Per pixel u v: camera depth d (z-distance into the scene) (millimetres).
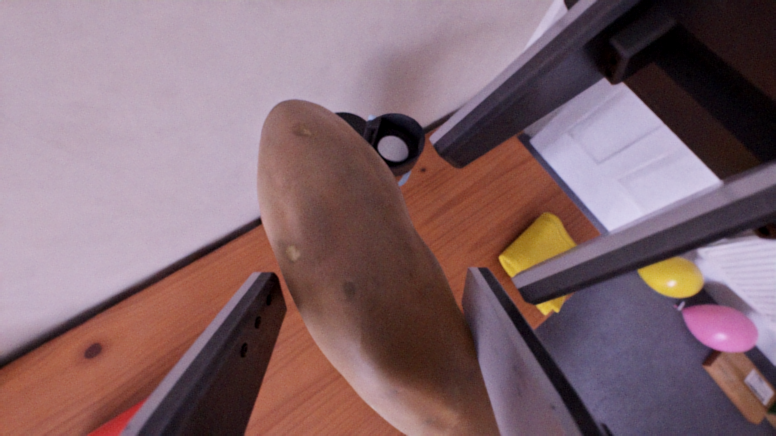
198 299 402
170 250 394
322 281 78
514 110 78
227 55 217
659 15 61
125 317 384
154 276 427
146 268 396
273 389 378
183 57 200
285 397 377
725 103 65
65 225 258
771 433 1255
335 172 84
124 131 219
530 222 505
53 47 157
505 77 73
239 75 237
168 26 180
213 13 189
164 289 401
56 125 189
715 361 1294
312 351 398
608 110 1172
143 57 186
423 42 342
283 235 84
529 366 58
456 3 319
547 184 536
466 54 424
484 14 368
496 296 81
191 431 51
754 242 1121
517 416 63
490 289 85
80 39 161
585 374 1240
